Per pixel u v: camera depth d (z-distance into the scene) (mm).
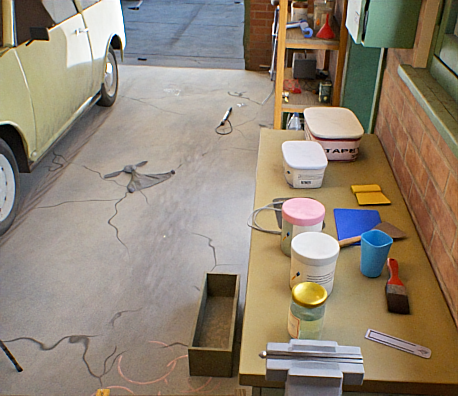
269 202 1509
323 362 740
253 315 1095
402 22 1511
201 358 1980
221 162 3705
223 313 2331
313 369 728
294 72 3565
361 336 1053
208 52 6356
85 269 2590
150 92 4974
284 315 1098
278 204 1496
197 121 4371
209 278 2372
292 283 1148
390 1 1481
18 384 1971
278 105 3143
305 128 1865
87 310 2335
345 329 1069
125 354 2120
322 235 1146
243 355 997
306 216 1213
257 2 5360
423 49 1505
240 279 2568
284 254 1289
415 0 1477
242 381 972
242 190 3359
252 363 981
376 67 2852
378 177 1676
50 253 2694
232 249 2786
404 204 1529
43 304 2358
